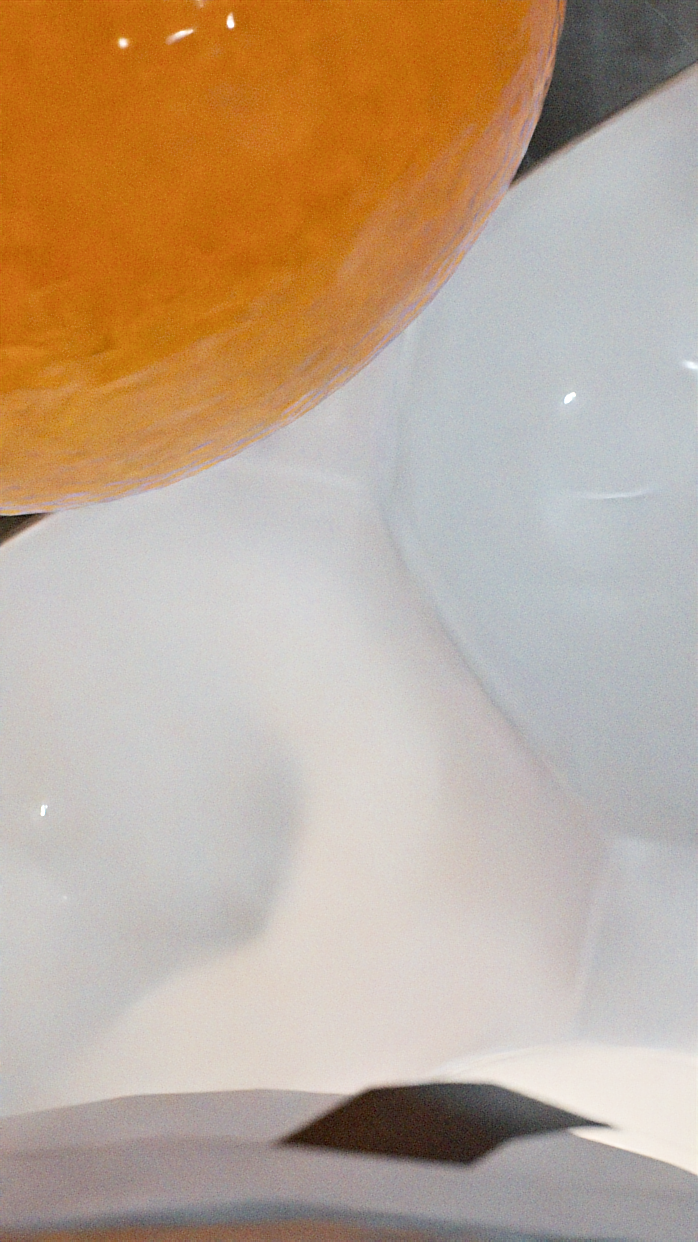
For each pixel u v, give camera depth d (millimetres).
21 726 174
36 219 108
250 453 143
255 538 158
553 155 159
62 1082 166
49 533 154
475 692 160
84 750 177
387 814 172
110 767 178
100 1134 83
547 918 157
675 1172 88
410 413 156
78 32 103
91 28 104
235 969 176
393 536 153
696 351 184
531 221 164
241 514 154
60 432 120
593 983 153
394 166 117
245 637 172
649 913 153
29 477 125
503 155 127
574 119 184
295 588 164
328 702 173
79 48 104
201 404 123
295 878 178
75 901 178
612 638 178
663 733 169
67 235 109
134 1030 172
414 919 169
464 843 165
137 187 108
